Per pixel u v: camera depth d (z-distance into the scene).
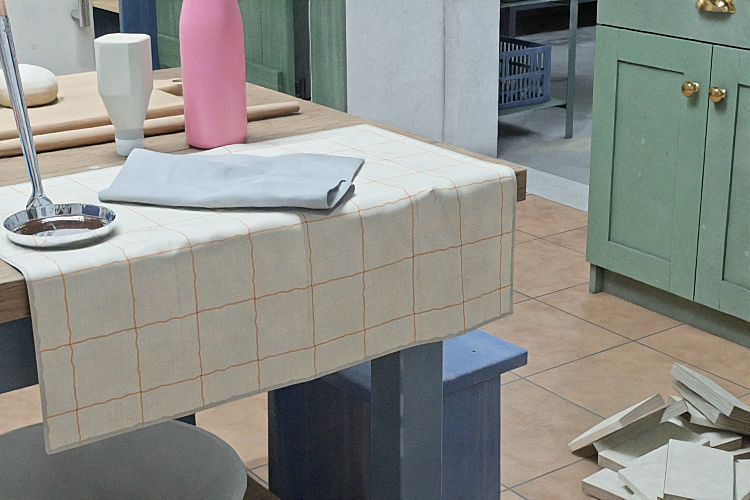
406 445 1.429
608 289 3.140
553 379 2.674
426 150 1.447
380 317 1.295
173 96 1.656
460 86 4.176
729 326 2.850
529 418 2.504
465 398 1.762
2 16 1.200
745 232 2.710
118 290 1.113
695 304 2.919
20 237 1.127
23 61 2.653
